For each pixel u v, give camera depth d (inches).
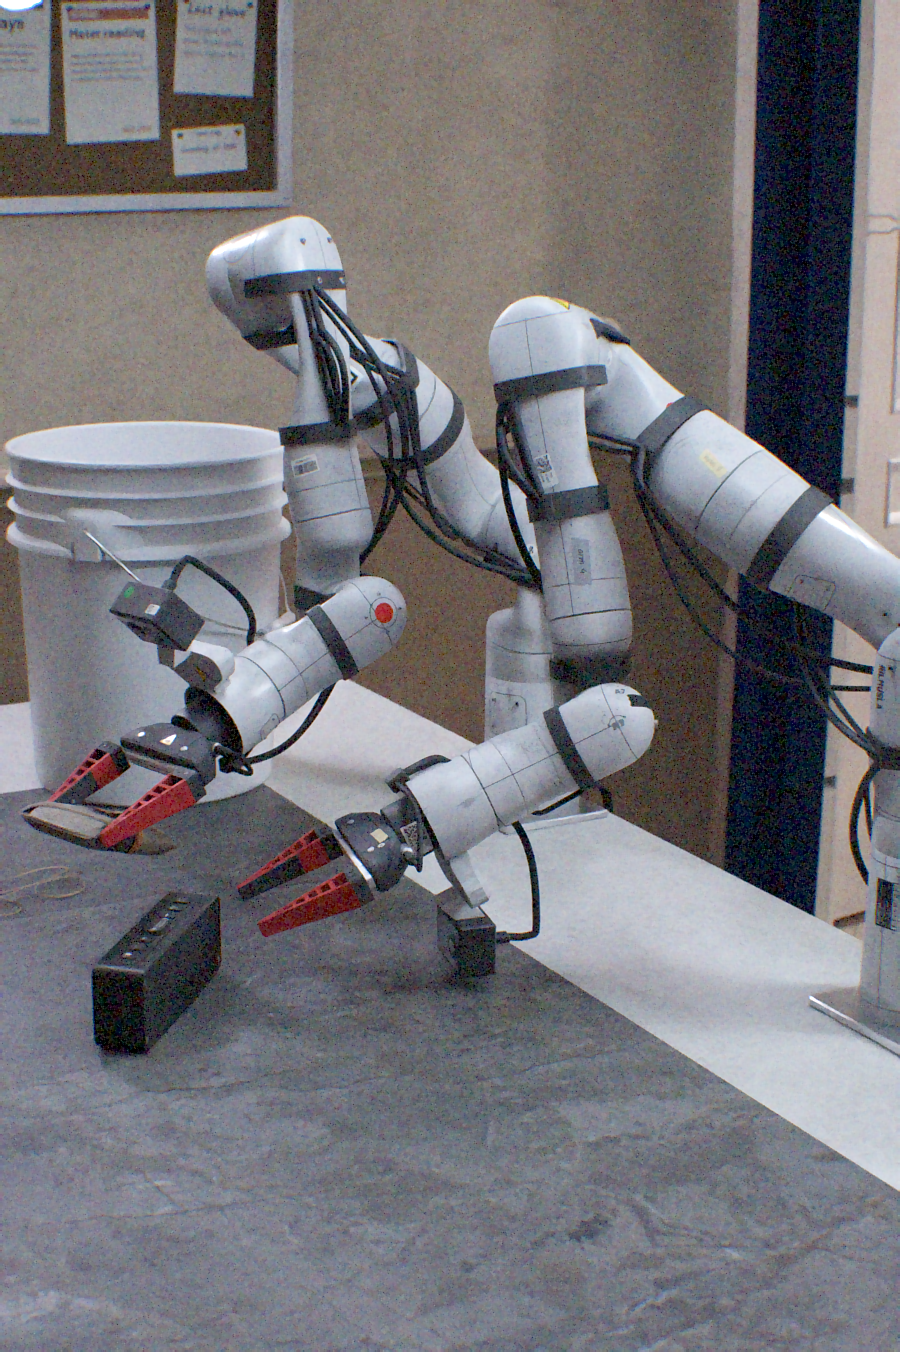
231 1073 63.83
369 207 132.79
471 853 83.27
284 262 72.38
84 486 83.94
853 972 71.86
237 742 73.41
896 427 160.33
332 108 129.91
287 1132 60.14
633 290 143.45
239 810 87.95
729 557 67.29
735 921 76.45
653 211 142.66
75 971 71.23
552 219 139.16
